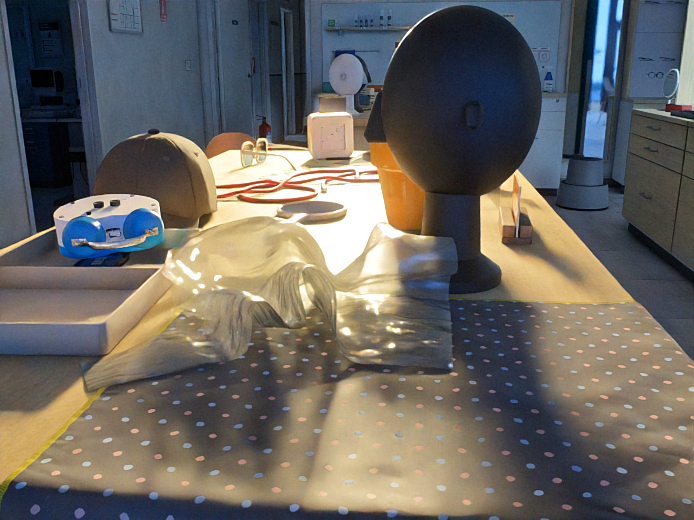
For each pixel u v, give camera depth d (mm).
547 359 537
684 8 5844
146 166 934
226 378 507
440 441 421
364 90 4077
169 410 460
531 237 923
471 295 691
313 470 391
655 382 497
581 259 817
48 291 700
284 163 1638
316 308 653
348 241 906
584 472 387
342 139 1699
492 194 1232
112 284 702
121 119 4828
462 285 692
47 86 5393
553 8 5988
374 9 6163
